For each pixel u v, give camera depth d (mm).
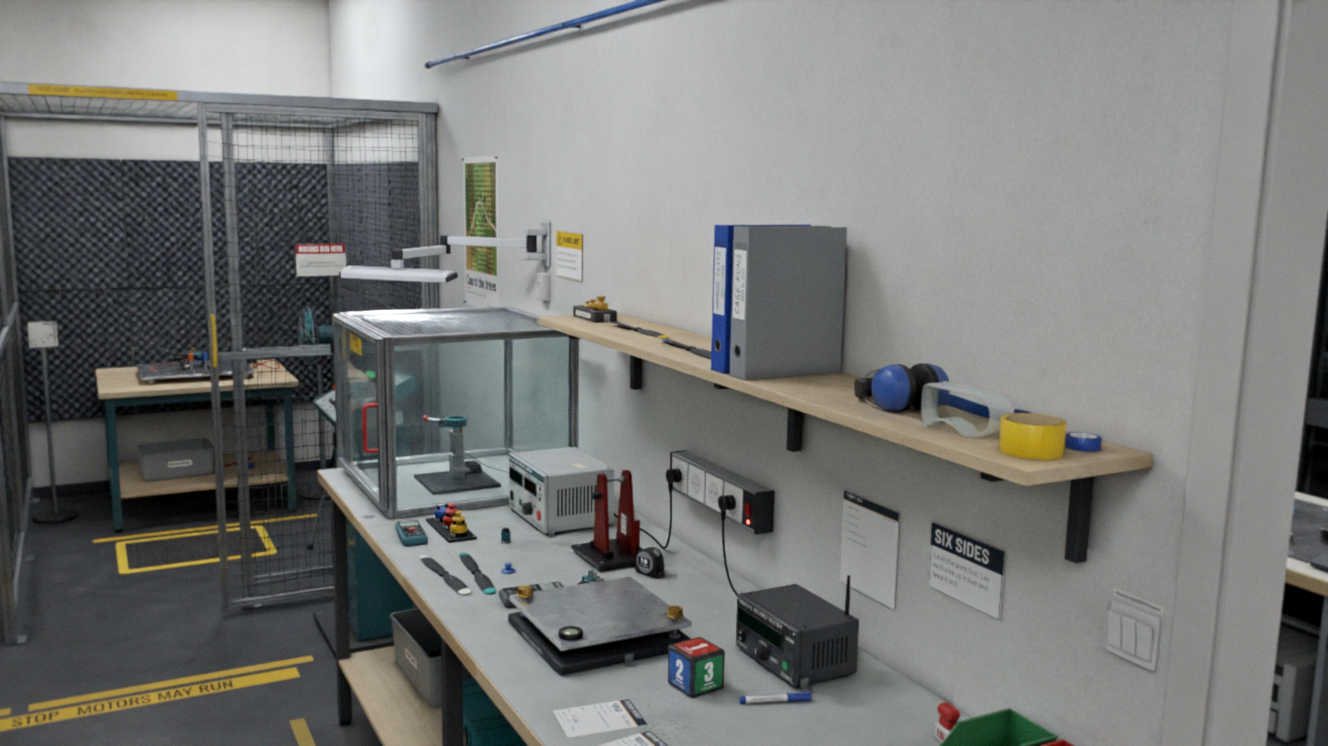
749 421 2687
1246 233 1503
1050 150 1811
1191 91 1577
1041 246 1840
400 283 5468
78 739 3653
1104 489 1756
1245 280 1509
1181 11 1584
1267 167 1480
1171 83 1605
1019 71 1859
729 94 2677
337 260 4683
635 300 3199
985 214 1949
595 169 3388
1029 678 1923
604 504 2808
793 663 2131
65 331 6211
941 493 2094
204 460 6093
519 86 3913
